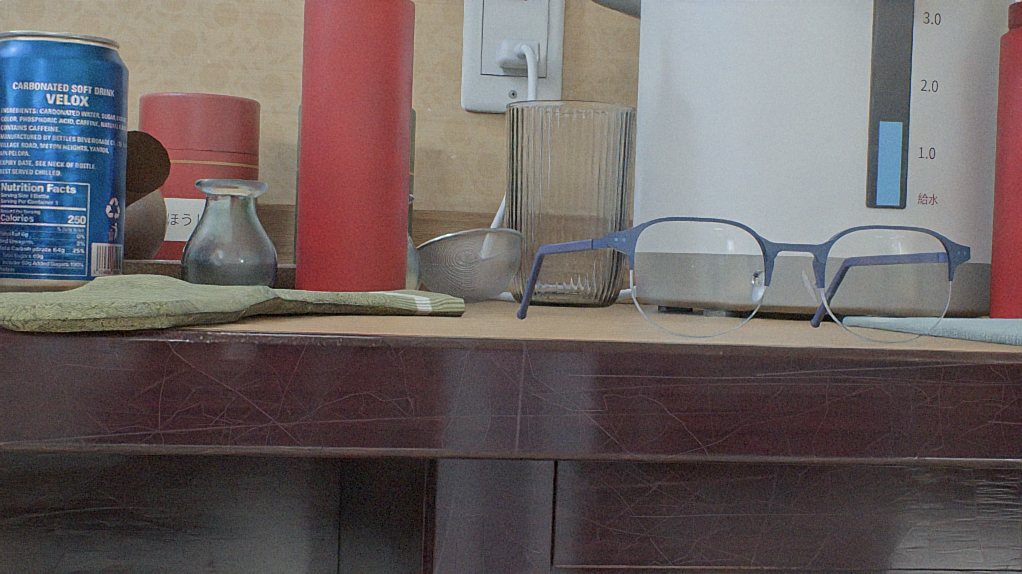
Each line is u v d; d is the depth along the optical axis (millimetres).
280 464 1083
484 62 1116
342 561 1048
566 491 574
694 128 876
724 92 863
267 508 1082
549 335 558
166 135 999
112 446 505
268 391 512
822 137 841
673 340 553
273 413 512
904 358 545
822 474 588
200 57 1095
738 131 858
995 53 876
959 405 548
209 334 510
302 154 797
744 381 536
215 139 1000
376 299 697
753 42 854
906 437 545
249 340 511
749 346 539
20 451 502
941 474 595
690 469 581
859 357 543
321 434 515
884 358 544
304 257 792
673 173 889
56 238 718
